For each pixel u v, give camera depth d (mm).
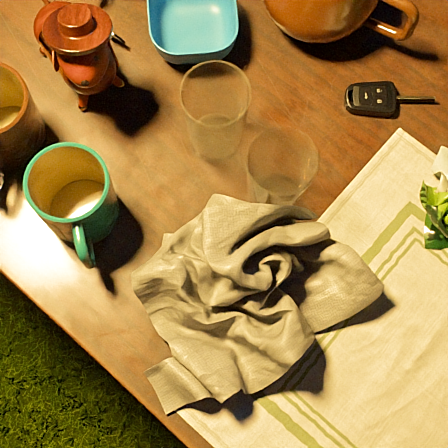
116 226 792
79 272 777
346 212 797
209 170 812
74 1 873
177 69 848
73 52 699
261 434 729
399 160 815
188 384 714
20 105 823
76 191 797
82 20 700
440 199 768
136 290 734
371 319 763
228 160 815
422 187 782
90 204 793
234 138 823
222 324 748
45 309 766
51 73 845
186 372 719
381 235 790
